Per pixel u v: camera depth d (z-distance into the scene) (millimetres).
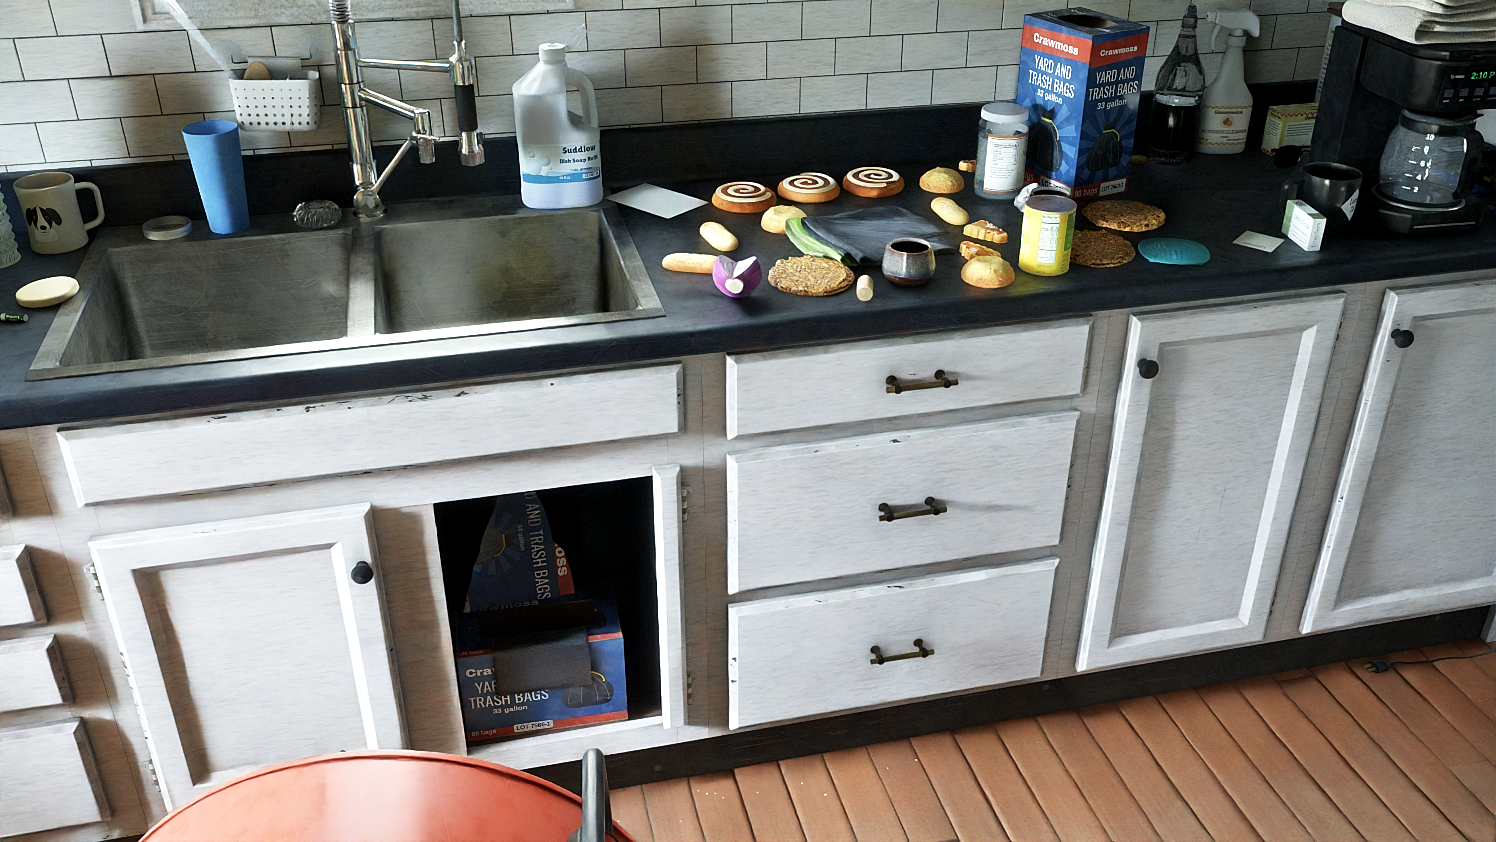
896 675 2244
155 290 2127
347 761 1340
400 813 1285
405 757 1350
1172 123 2405
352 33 2055
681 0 2238
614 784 2318
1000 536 2152
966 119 2442
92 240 2120
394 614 1968
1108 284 1969
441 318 2265
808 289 1930
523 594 2198
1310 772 2362
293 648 1942
